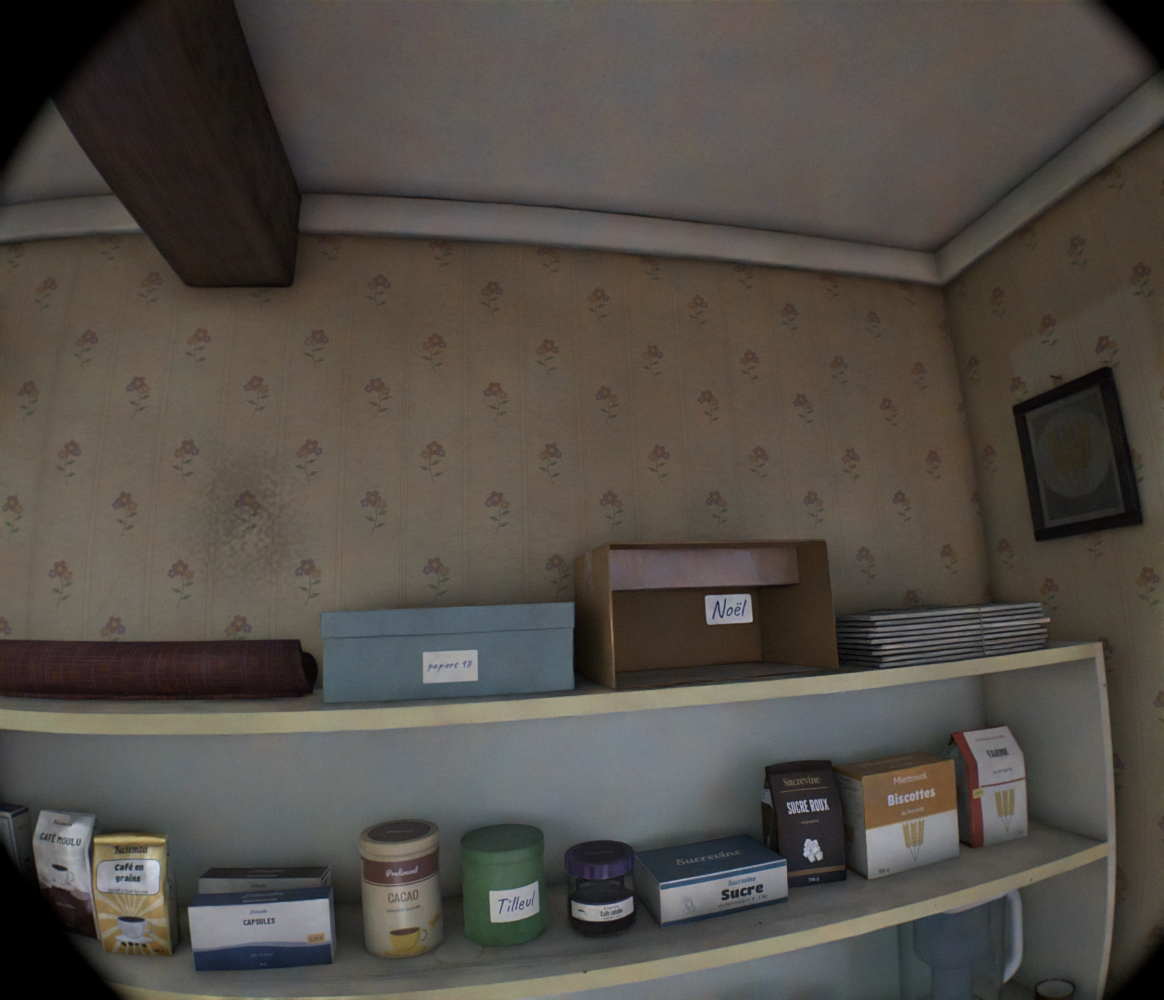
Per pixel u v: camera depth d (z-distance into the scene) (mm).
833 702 957
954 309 1156
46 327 810
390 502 880
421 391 920
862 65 733
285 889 630
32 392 790
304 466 863
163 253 774
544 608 704
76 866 584
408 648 675
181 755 745
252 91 668
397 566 866
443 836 799
